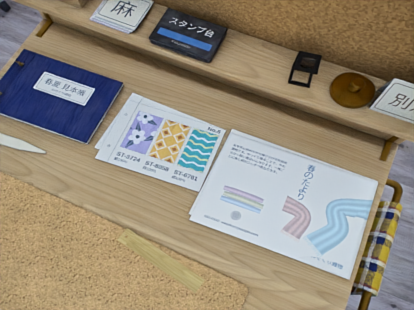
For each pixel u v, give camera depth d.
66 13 0.650
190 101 0.811
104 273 0.678
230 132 0.784
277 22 0.596
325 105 0.603
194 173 0.750
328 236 0.713
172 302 0.664
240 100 0.815
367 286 0.723
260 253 0.702
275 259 0.699
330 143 0.786
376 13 0.511
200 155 0.763
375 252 0.749
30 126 0.778
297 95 0.608
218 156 0.764
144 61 0.843
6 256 0.683
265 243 0.705
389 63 0.587
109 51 0.849
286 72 0.623
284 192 0.741
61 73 0.808
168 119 0.791
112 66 0.835
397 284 1.396
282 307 0.671
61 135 0.771
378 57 0.584
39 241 0.694
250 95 0.821
